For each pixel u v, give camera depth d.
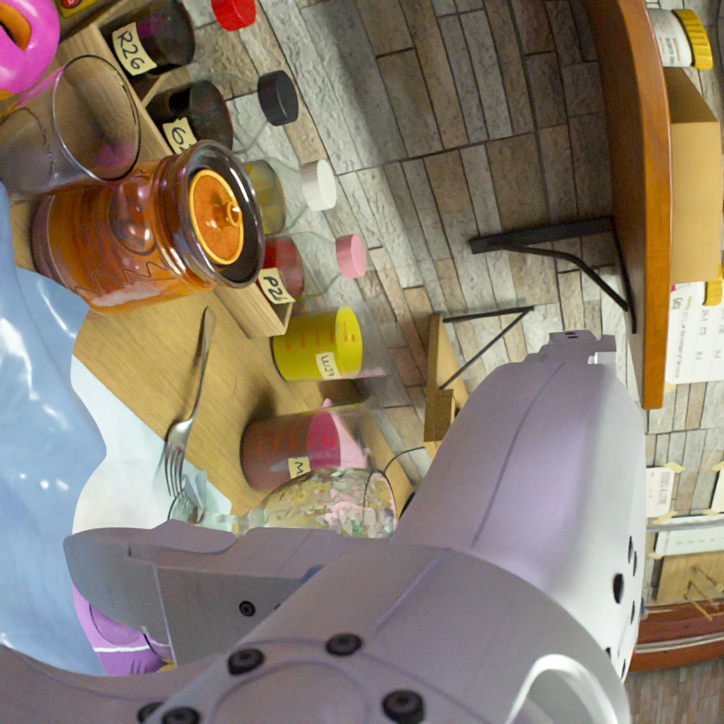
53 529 0.379
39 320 0.390
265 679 0.062
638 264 0.503
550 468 0.105
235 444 0.611
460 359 0.907
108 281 0.385
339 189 0.689
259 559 0.126
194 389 0.555
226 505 0.582
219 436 0.585
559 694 0.087
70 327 0.410
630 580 0.114
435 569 0.081
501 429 0.117
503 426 0.117
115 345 0.464
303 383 0.780
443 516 0.103
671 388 0.894
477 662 0.066
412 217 0.709
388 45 0.550
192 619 0.126
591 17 0.462
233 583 0.121
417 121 0.608
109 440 0.445
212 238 0.391
